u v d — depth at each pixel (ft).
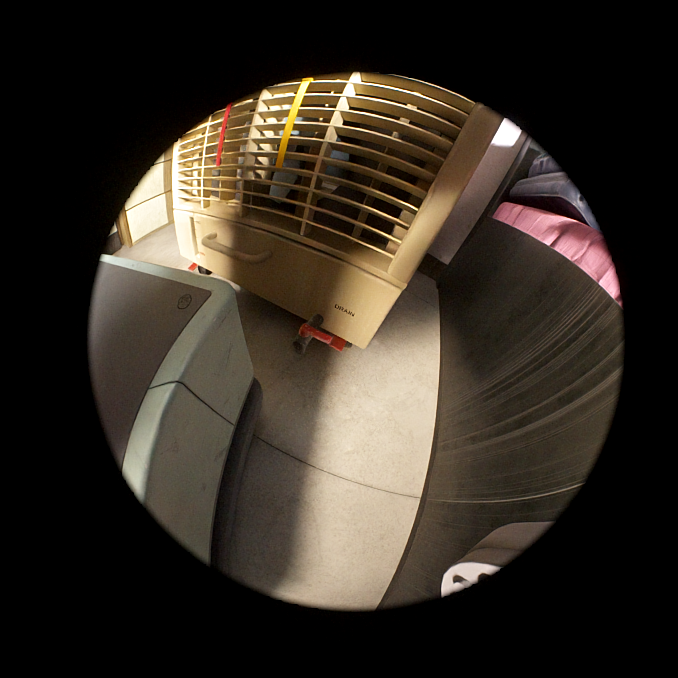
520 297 0.767
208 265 0.965
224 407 0.331
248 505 0.547
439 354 1.602
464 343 1.214
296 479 0.717
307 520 0.596
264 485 0.643
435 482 0.754
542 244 0.617
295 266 0.785
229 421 0.366
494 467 0.498
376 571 0.454
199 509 0.179
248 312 1.200
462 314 1.416
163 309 0.203
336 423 0.967
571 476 0.173
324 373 1.131
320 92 0.318
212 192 0.787
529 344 0.617
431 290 2.351
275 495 0.630
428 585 0.251
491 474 0.489
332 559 0.476
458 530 0.416
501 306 0.928
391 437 1.010
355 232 0.689
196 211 0.667
